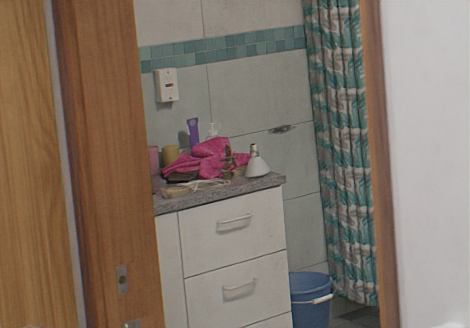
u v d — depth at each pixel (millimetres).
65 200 2744
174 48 4761
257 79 5042
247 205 4421
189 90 4824
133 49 2713
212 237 4329
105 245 2692
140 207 2758
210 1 4855
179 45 4775
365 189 5083
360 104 4984
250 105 5028
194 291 4296
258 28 5024
